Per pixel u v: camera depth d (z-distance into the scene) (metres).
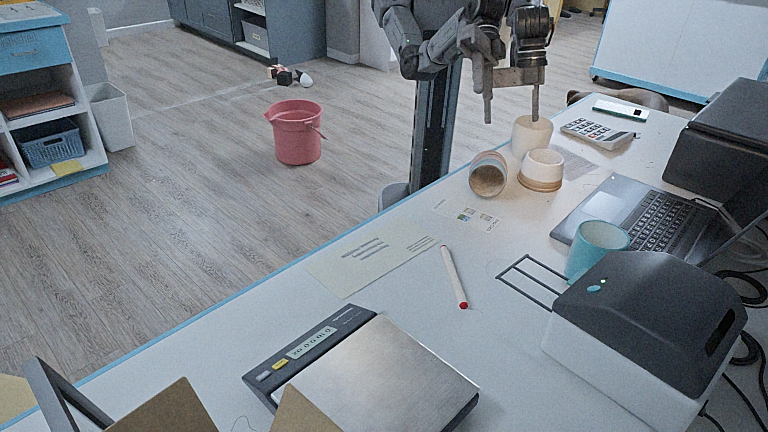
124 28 4.883
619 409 0.635
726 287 0.622
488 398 0.642
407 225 0.946
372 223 0.949
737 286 0.839
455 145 3.203
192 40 4.868
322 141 3.180
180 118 3.384
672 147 1.271
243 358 0.679
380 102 3.748
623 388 0.613
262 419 0.606
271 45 4.133
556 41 5.326
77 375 1.679
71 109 2.500
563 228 0.933
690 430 0.615
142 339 1.815
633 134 1.277
